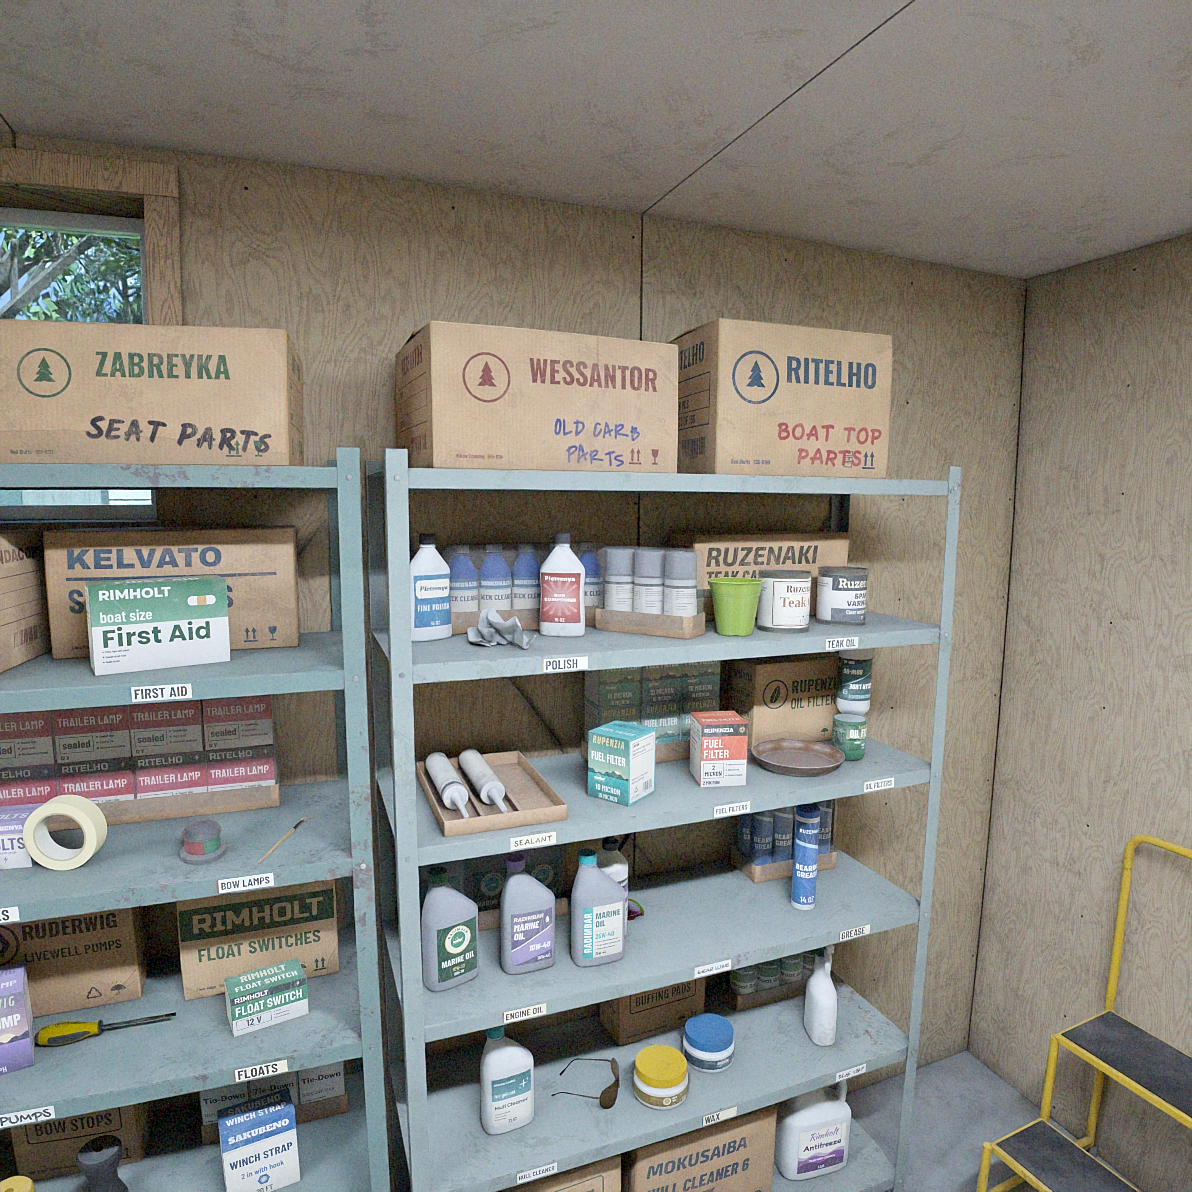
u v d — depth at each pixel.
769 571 1.675
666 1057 1.684
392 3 0.980
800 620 1.610
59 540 1.262
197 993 1.413
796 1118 1.838
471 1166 1.473
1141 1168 1.928
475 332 1.272
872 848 2.221
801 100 1.225
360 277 1.543
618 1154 1.637
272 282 1.486
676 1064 1.662
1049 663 2.174
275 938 1.454
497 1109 1.543
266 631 1.396
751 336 1.494
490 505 1.696
